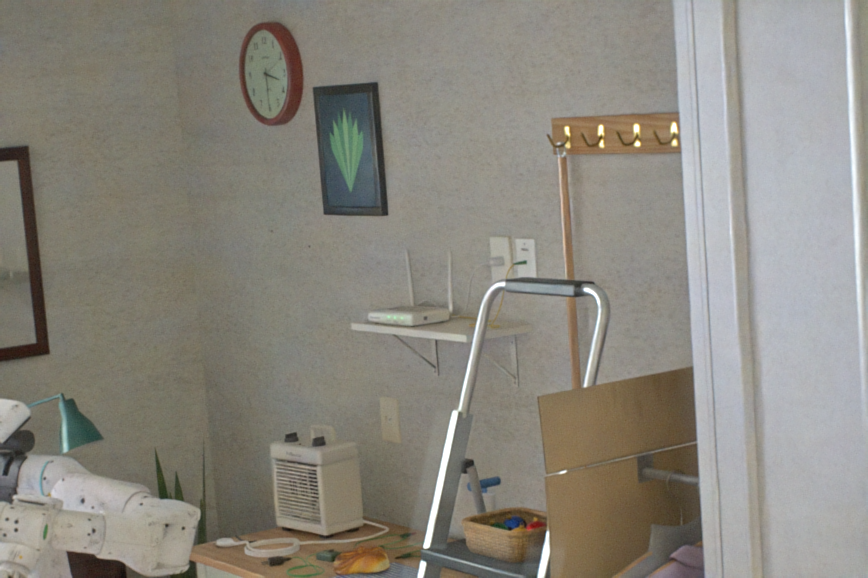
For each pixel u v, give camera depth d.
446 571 4.823
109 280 6.037
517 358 4.857
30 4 5.823
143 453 6.149
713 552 3.462
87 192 5.973
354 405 5.521
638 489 4.076
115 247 6.039
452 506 4.444
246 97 5.684
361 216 5.348
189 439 6.234
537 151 4.671
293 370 5.773
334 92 5.321
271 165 5.704
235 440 6.133
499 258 4.824
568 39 4.516
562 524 3.973
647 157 4.351
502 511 4.400
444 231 5.035
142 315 6.108
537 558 4.209
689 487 4.153
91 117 5.960
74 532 3.694
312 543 5.229
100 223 6.005
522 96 4.687
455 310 5.046
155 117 6.076
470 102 4.862
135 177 6.056
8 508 3.606
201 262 6.146
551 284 4.240
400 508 5.401
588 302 4.596
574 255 4.613
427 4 4.951
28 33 5.827
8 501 4.113
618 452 4.042
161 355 6.155
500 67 4.741
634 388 4.063
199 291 6.186
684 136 3.366
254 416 6.009
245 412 6.053
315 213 5.542
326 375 5.622
